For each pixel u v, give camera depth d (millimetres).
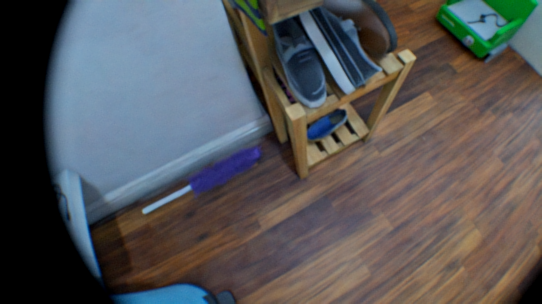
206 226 811
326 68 543
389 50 523
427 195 878
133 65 461
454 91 1107
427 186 894
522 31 1177
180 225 808
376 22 497
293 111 474
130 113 550
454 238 804
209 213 832
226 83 658
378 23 498
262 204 853
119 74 457
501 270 745
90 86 434
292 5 287
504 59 1222
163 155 753
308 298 716
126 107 529
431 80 1134
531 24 1113
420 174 916
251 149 904
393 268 761
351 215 842
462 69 1174
